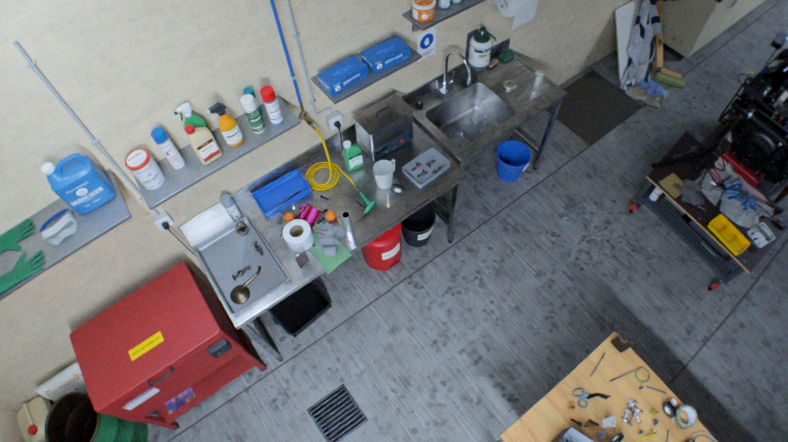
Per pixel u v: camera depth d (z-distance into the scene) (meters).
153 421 2.617
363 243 2.548
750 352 2.921
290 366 3.100
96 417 2.829
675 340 3.019
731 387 2.814
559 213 3.603
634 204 3.456
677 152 3.306
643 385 2.058
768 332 2.980
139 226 2.363
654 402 2.013
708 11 3.911
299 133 2.638
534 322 3.163
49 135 1.701
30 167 1.735
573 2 3.413
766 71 2.801
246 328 2.461
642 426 1.963
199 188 2.452
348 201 2.689
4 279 1.701
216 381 2.898
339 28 2.262
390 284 3.374
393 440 2.821
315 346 3.164
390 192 2.706
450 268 3.413
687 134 3.393
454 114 3.262
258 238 2.590
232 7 1.829
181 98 1.990
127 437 2.662
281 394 3.004
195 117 2.026
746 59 4.481
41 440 2.601
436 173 2.738
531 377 2.971
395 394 2.970
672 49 4.498
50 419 2.427
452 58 3.011
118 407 2.222
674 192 3.120
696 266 3.293
